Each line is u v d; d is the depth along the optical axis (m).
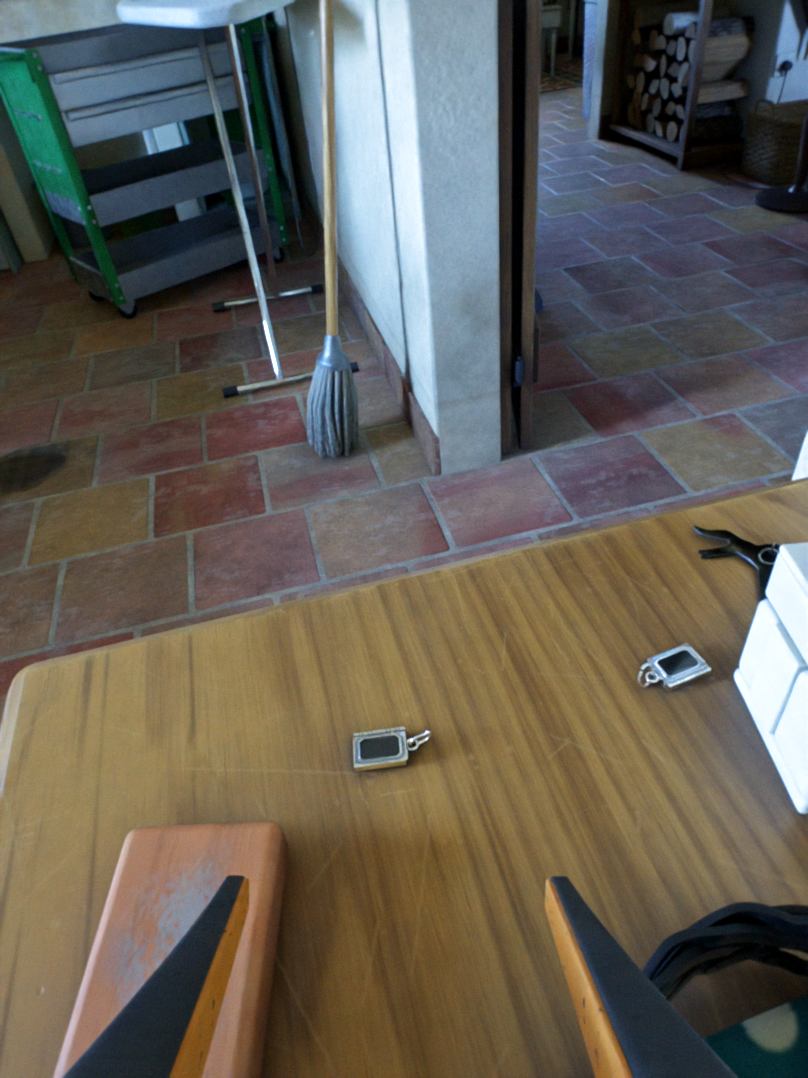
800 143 2.709
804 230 2.601
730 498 0.328
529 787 0.228
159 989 0.122
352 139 1.746
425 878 0.209
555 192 3.174
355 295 2.229
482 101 1.195
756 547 0.297
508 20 1.150
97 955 0.184
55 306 2.638
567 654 0.266
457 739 0.243
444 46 1.133
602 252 2.598
